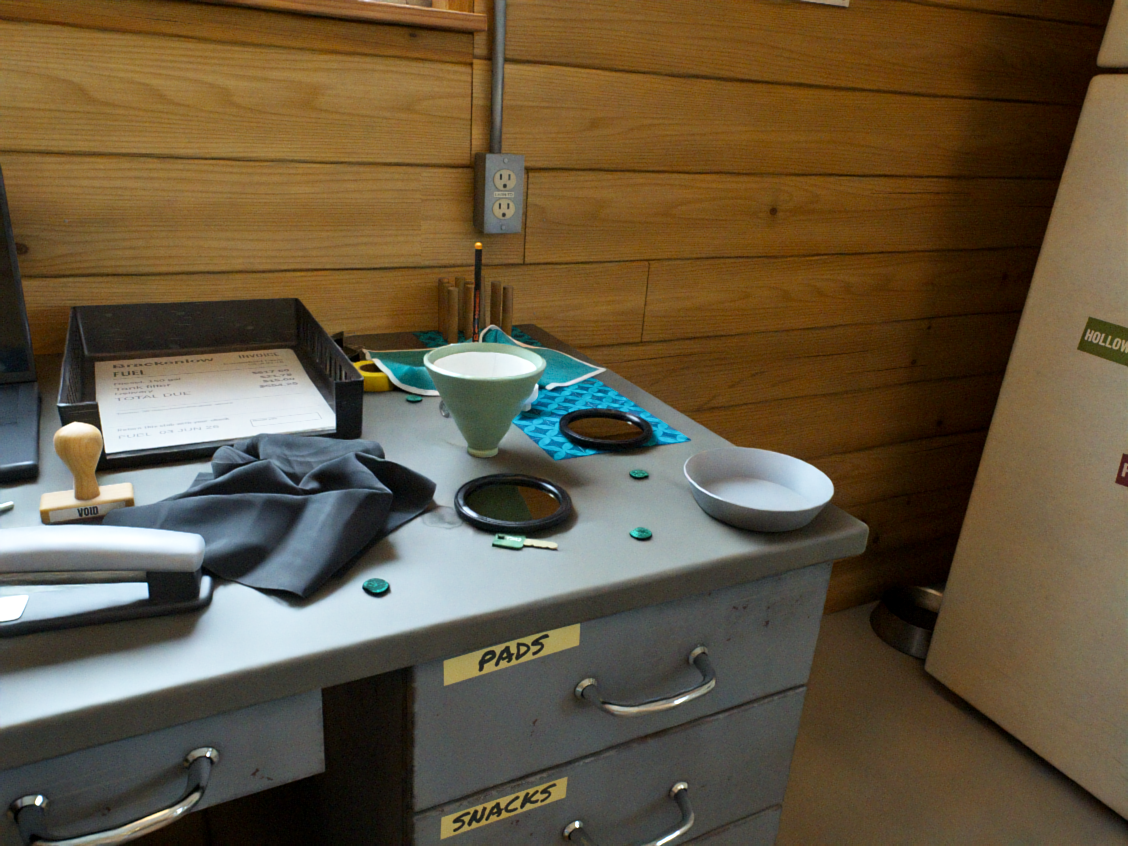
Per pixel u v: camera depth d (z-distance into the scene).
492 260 1.222
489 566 0.615
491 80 1.115
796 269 1.496
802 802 1.394
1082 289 1.315
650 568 0.627
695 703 0.729
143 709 0.470
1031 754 1.541
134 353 1.007
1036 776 1.490
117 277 1.012
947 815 1.392
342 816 0.920
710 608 0.693
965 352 1.798
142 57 0.943
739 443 1.590
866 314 1.619
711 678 0.672
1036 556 1.434
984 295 1.758
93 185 0.966
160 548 0.525
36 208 0.950
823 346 1.598
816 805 1.390
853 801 1.404
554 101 1.178
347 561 0.606
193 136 0.993
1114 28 1.237
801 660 0.778
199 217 1.026
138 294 1.027
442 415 0.891
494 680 0.612
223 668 0.492
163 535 0.538
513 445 0.830
